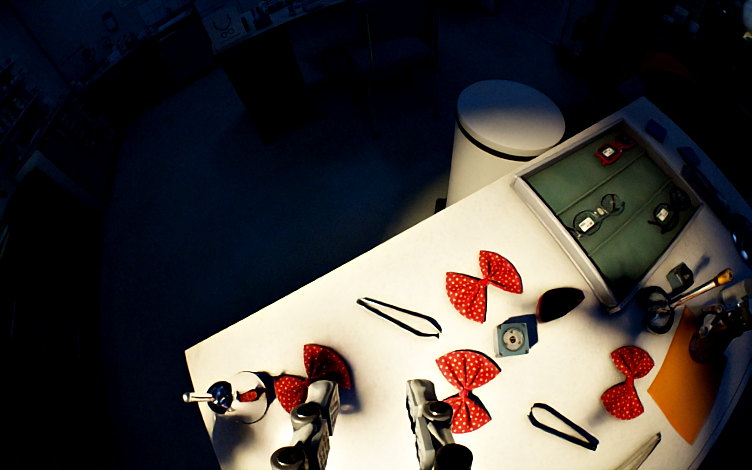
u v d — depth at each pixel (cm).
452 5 252.7
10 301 73.6
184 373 119.6
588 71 184.7
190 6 232.1
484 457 26.7
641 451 21.0
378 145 169.6
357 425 30.9
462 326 34.8
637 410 23.9
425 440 8.5
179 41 225.9
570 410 27.1
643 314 30.1
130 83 256.0
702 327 23.2
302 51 167.4
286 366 35.4
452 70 200.0
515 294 35.5
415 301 37.3
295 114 180.6
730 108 75.4
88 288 140.4
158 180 194.0
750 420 50.0
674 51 94.0
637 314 30.4
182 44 230.4
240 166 181.0
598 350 29.7
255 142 190.5
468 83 189.6
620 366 27.1
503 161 74.4
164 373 120.4
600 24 153.0
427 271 39.0
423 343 34.6
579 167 42.5
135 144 234.4
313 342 36.6
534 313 33.9
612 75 105.1
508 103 75.4
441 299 36.9
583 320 32.0
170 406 111.6
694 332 26.2
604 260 34.5
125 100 269.7
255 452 30.1
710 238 31.8
